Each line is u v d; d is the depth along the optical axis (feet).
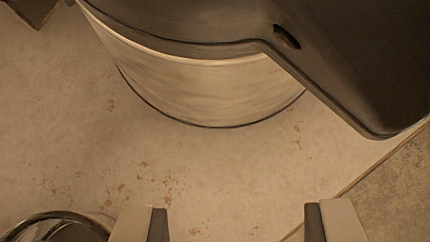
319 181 1.654
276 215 1.648
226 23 0.764
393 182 4.060
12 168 1.672
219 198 1.655
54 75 1.692
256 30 0.814
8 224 1.658
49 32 1.703
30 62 1.697
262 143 1.666
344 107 0.844
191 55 0.921
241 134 1.669
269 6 0.717
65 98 1.686
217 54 0.908
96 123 1.678
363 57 0.743
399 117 0.813
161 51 0.936
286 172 1.658
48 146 1.675
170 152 1.668
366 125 0.837
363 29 0.728
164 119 1.676
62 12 1.707
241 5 0.722
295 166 1.659
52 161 1.671
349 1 0.710
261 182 1.657
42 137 1.678
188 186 1.659
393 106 0.798
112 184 1.663
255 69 1.033
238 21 0.761
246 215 1.650
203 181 1.660
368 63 0.750
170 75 1.087
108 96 1.684
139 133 1.674
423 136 4.083
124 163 1.668
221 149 1.666
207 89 1.151
